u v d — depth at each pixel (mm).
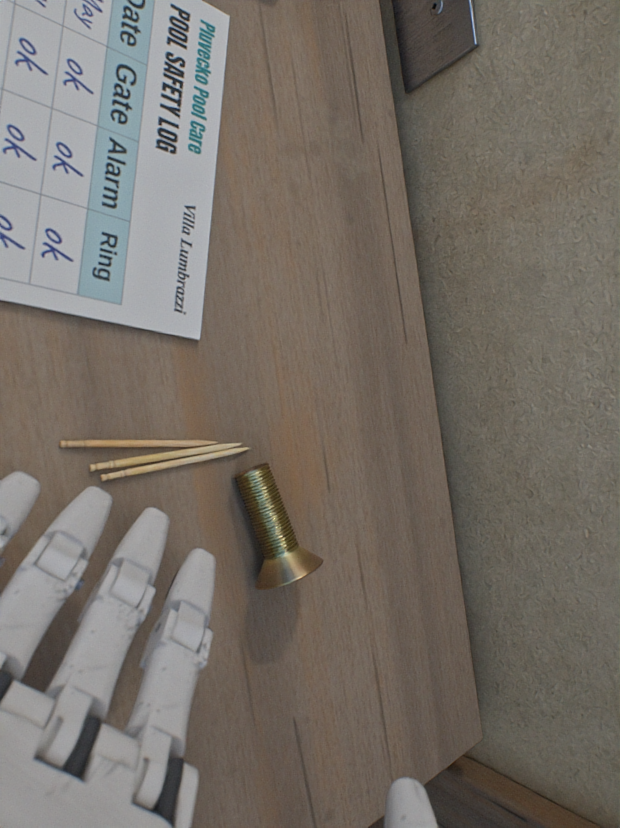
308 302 282
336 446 288
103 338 224
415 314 325
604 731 292
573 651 300
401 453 313
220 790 242
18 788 97
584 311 270
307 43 291
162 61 241
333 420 287
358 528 293
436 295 338
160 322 235
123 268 227
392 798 133
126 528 225
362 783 286
